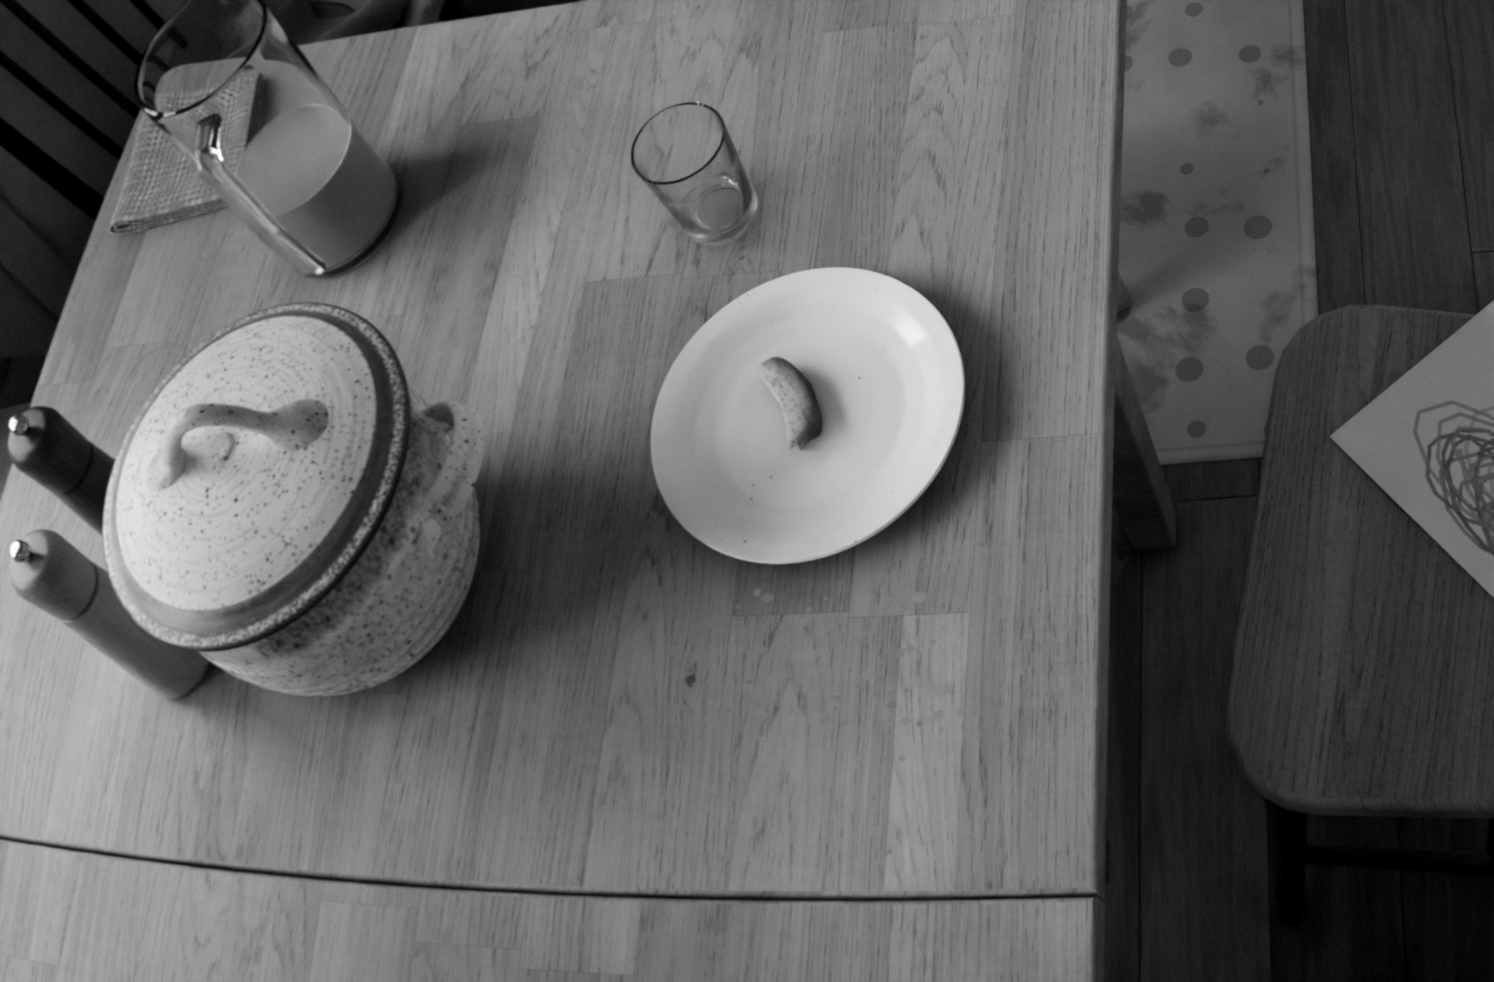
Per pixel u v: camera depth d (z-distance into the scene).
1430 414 1.326
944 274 1.104
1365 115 2.093
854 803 0.905
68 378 1.147
